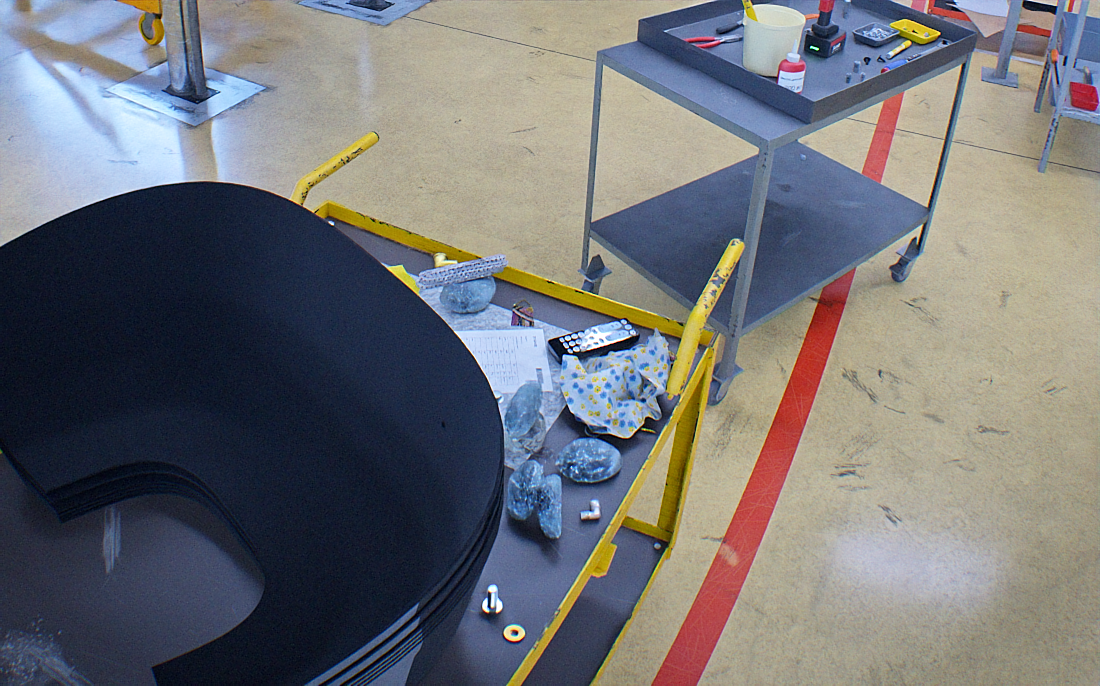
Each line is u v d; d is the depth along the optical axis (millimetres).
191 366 1170
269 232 1167
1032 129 3815
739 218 2649
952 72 4416
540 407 1281
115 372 1132
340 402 1079
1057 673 1330
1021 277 2764
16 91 3730
